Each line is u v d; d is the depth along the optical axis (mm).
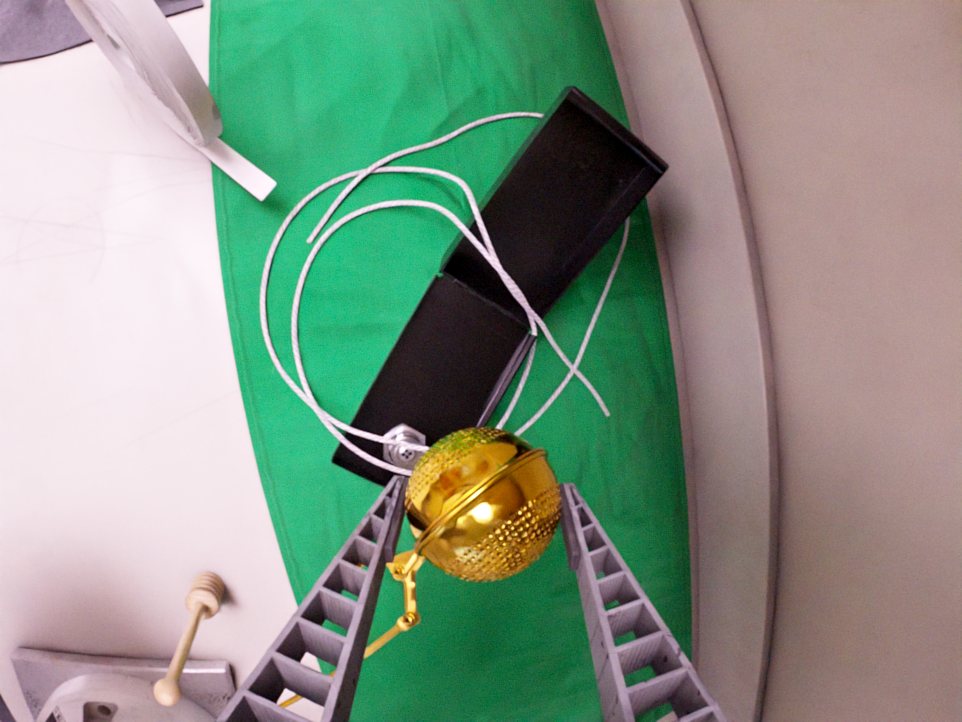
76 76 206
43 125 200
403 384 273
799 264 263
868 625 226
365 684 271
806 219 251
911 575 199
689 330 353
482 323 280
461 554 108
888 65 170
